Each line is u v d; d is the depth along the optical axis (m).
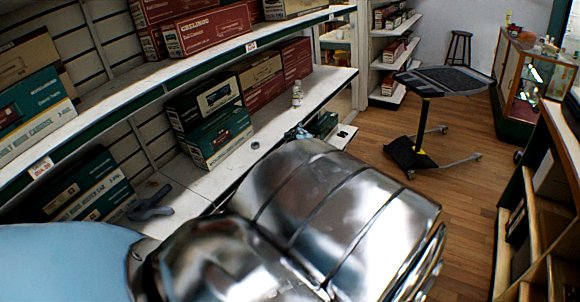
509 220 1.244
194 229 0.088
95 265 0.061
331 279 0.081
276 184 0.107
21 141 0.372
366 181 0.103
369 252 0.080
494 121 2.374
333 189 0.100
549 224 0.817
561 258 0.621
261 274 0.073
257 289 0.068
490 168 1.850
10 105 0.337
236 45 0.672
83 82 0.622
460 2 2.834
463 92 1.446
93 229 0.078
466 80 1.633
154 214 0.735
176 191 0.807
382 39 2.876
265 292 0.068
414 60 3.800
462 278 1.228
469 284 1.189
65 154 0.375
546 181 0.928
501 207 1.404
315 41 1.606
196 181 0.833
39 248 0.051
